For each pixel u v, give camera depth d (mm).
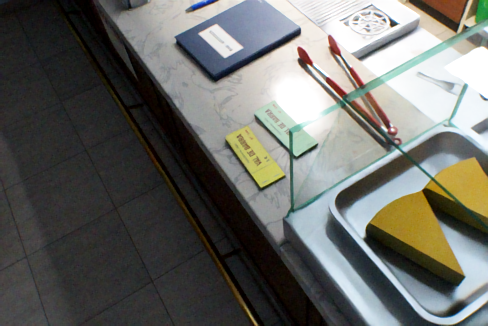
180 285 1771
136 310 1730
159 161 1907
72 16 2898
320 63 857
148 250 1873
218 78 853
